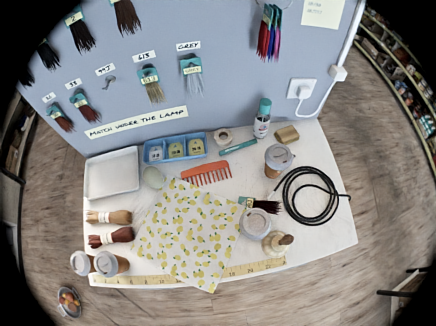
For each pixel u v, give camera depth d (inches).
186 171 25.33
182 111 22.64
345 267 49.18
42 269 48.39
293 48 15.98
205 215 23.41
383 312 40.23
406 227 51.33
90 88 15.61
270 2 11.10
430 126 56.61
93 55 12.35
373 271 47.34
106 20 9.75
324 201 23.61
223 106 23.18
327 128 66.87
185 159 25.78
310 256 21.23
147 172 23.15
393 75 71.00
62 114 16.00
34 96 12.73
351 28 12.47
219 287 49.44
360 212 55.22
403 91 66.88
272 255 21.13
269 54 14.29
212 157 26.20
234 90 20.94
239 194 24.34
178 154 26.23
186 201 23.98
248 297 48.08
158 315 45.97
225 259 21.56
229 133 26.57
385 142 64.71
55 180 62.46
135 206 24.06
